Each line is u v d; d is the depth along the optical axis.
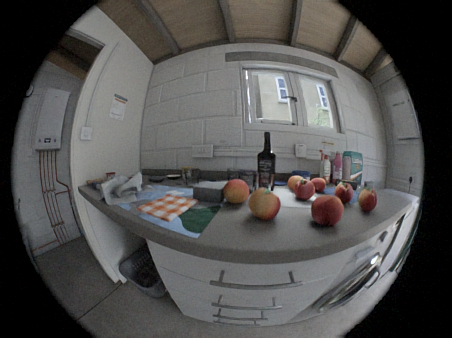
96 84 0.361
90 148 0.467
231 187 0.328
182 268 0.230
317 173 0.648
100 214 0.492
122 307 0.236
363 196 0.156
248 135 0.741
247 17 0.374
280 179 0.699
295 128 0.657
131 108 0.772
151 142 0.920
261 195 0.227
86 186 0.389
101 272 0.444
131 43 0.440
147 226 0.197
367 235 0.084
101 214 0.500
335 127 0.607
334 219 0.143
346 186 0.244
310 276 0.155
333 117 0.600
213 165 0.813
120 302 0.271
